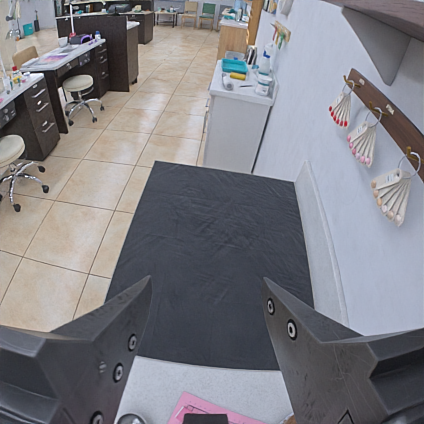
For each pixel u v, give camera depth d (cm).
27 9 608.9
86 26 243.7
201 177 78.4
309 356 7.0
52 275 137.2
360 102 48.0
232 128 152.4
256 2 230.2
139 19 461.1
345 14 29.6
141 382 39.5
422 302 25.8
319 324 7.5
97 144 229.1
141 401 37.1
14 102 155.5
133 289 10.2
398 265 32.4
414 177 31.2
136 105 289.9
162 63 413.3
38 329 113.8
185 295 52.6
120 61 281.1
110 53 272.6
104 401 6.6
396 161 35.8
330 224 57.7
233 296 53.8
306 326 7.4
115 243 160.1
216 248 61.8
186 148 239.0
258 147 170.9
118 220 172.9
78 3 451.5
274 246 64.2
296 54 99.1
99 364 6.6
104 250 155.3
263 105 138.6
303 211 72.2
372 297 37.1
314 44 77.2
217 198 73.2
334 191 57.8
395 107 34.6
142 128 255.2
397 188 30.6
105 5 478.0
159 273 55.3
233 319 50.2
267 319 10.8
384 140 39.4
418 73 29.2
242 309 51.9
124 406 35.9
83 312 126.3
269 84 132.0
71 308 126.4
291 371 8.1
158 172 77.7
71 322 7.1
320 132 69.7
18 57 207.5
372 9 18.2
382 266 36.3
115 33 252.9
